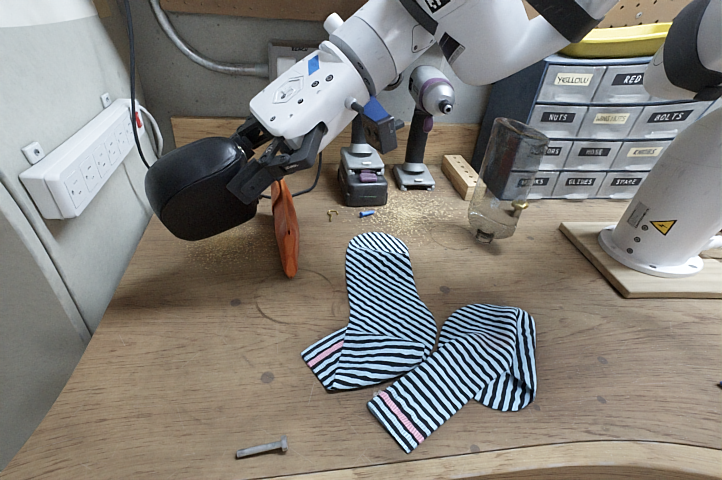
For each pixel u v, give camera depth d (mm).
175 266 524
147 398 370
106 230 550
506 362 417
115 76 594
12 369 498
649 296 539
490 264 579
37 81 427
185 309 464
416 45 387
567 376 426
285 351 425
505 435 366
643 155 727
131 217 638
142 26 650
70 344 488
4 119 382
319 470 330
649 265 567
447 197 739
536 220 693
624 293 538
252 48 692
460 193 748
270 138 436
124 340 421
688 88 454
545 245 631
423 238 621
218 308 469
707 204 508
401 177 751
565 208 737
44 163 406
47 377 517
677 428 393
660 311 523
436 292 520
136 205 660
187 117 731
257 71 694
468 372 410
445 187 772
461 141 833
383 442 353
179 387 382
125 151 548
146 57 677
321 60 387
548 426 377
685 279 561
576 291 543
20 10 428
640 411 400
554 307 514
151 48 670
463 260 582
